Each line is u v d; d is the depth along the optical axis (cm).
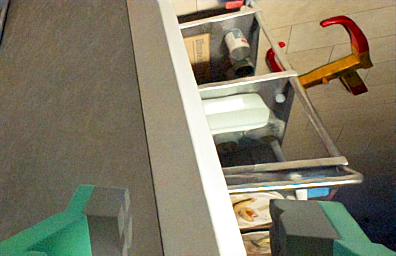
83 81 64.7
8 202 67.0
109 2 70.5
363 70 187.8
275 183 91.0
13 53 105.5
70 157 57.2
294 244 7.5
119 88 54.9
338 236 7.2
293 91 121.3
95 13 73.3
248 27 145.9
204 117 43.0
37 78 82.5
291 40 175.1
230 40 144.4
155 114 44.5
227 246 31.5
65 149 59.4
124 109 51.6
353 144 240.8
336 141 239.5
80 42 72.9
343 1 156.7
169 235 35.3
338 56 181.3
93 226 9.2
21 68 94.2
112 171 47.7
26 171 66.8
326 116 219.3
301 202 8.5
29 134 72.7
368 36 170.5
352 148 244.5
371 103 207.6
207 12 165.3
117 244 9.2
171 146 40.2
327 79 182.8
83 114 59.8
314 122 104.9
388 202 304.2
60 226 8.7
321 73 184.3
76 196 10.0
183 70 46.6
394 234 295.7
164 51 48.6
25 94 83.9
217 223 32.4
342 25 166.5
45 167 61.9
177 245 34.1
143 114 47.2
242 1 146.5
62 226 8.7
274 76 118.4
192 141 38.2
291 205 8.4
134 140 47.0
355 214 326.8
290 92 122.9
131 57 56.0
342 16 160.8
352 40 171.2
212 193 34.7
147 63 50.4
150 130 44.0
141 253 38.2
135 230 40.2
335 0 156.5
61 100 68.2
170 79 45.2
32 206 59.7
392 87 196.3
